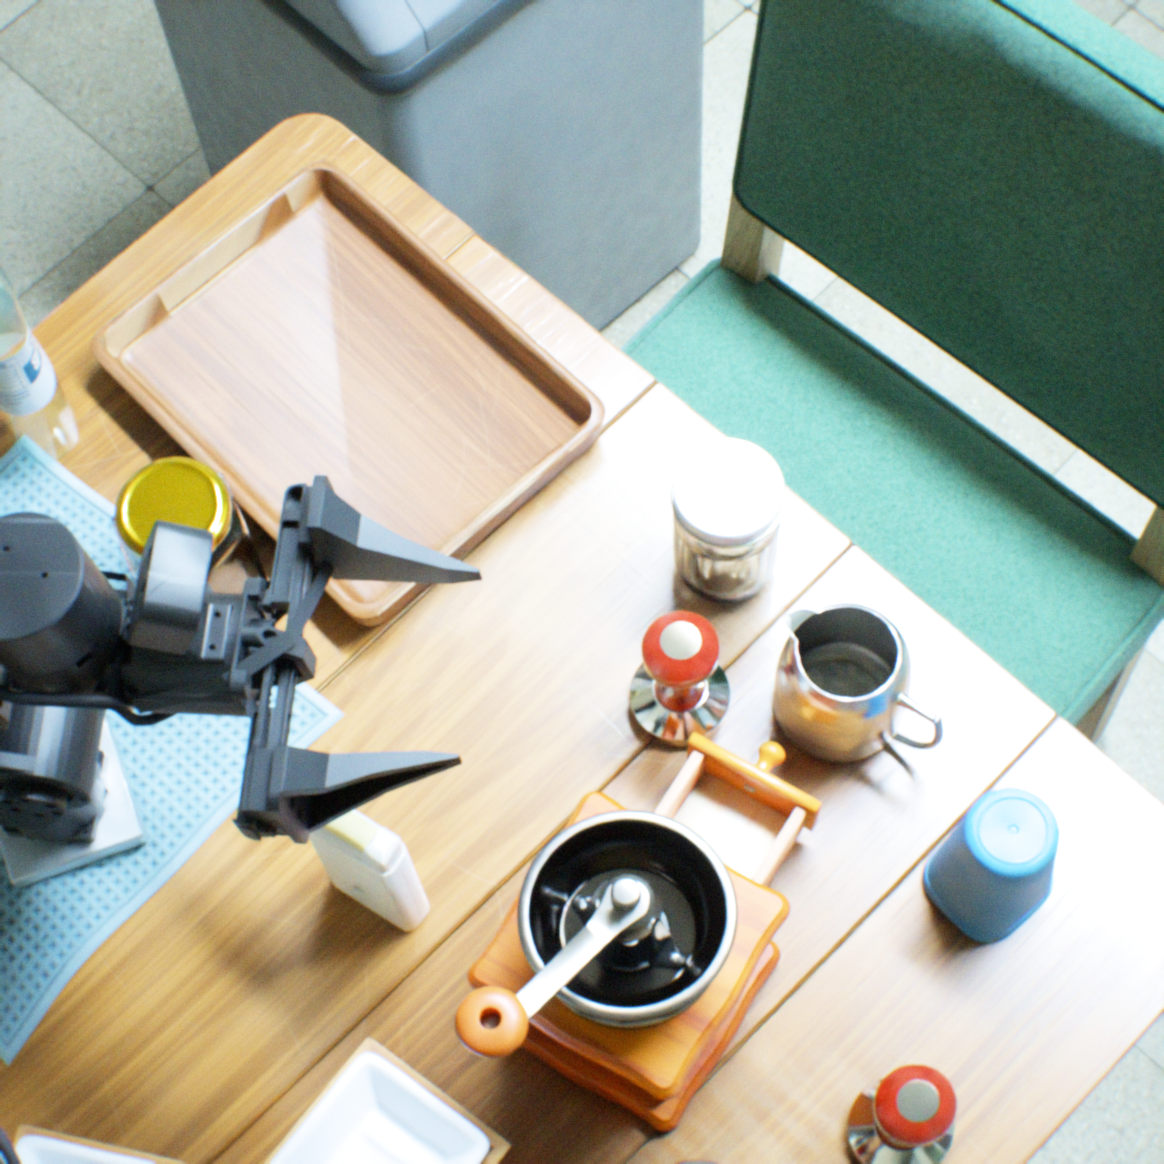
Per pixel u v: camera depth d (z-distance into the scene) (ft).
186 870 4.080
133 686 3.253
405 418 4.403
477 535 4.247
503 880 4.047
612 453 4.380
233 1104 3.900
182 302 4.524
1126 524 6.945
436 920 4.021
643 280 7.211
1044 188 4.389
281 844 4.092
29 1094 3.921
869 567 4.259
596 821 3.499
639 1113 3.824
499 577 4.286
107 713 4.208
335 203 4.607
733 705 4.161
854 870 4.023
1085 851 4.013
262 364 4.468
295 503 3.389
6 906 4.063
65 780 3.675
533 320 4.509
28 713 3.693
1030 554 5.202
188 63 6.387
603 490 4.349
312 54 5.498
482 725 4.167
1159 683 6.728
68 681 3.187
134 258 4.617
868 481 5.283
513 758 4.139
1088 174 4.260
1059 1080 3.847
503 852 4.067
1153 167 4.129
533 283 4.544
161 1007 3.977
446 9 5.218
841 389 5.379
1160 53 7.672
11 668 3.150
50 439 4.454
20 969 4.011
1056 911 3.971
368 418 4.407
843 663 4.176
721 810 4.004
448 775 4.131
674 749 4.132
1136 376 4.611
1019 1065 3.862
